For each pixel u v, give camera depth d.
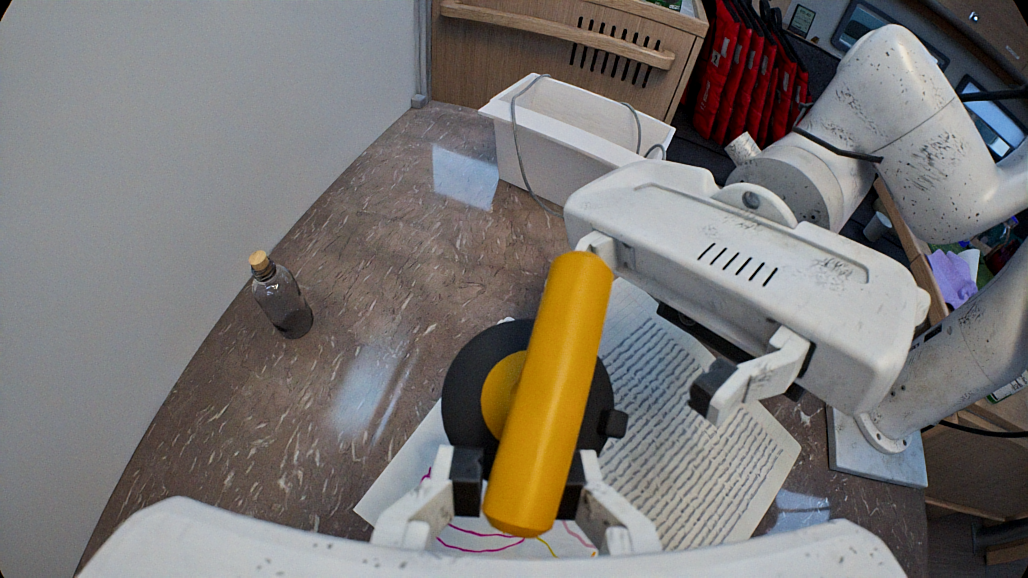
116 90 0.164
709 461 0.317
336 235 0.422
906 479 0.295
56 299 0.162
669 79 0.752
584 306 0.117
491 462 0.156
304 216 0.434
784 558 0.068
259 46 0.270
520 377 0.117
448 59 0.892
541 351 0.114
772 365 0.124
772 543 0.073
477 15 0.724
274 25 0.274
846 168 0.184
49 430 0.162
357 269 0.398
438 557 0.073
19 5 0.077
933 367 0.254
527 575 0.070
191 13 0.191
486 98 0.952
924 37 1.012
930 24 0.954
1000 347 0.186
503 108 0.403
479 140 0.555
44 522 0.150
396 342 0.356
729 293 0.153
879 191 0.791
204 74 0.230
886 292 0.120
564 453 0.104
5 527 0.115
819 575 0.061
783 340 0.130
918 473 0.299
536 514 0.096
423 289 0.393
